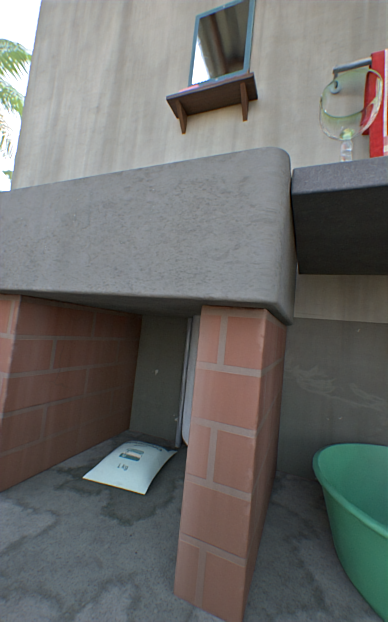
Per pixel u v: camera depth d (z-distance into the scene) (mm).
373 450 621
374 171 329
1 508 506
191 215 360
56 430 666
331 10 852
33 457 612
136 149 1089
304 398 755
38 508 516
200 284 344
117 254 400
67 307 673
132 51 1159
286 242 375
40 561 405
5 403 547
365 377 707
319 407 739
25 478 597
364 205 374
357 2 824
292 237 485
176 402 899
